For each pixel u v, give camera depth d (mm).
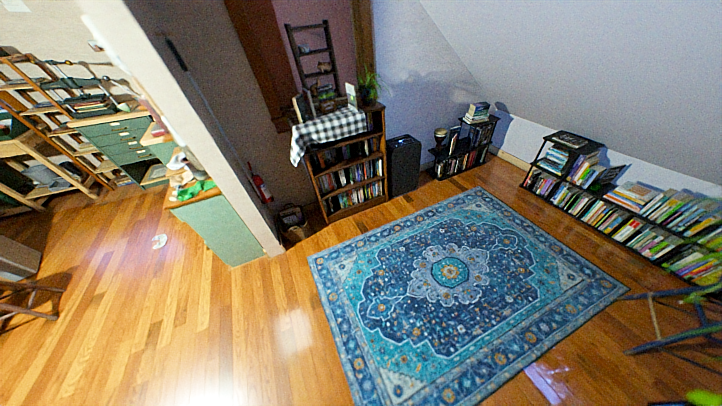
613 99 1429
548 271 1822
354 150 2193
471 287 1763
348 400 1319
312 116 1719
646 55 1049
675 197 1619
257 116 1724
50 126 2737
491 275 1826
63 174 2655
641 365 1369
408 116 2347
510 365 1387
